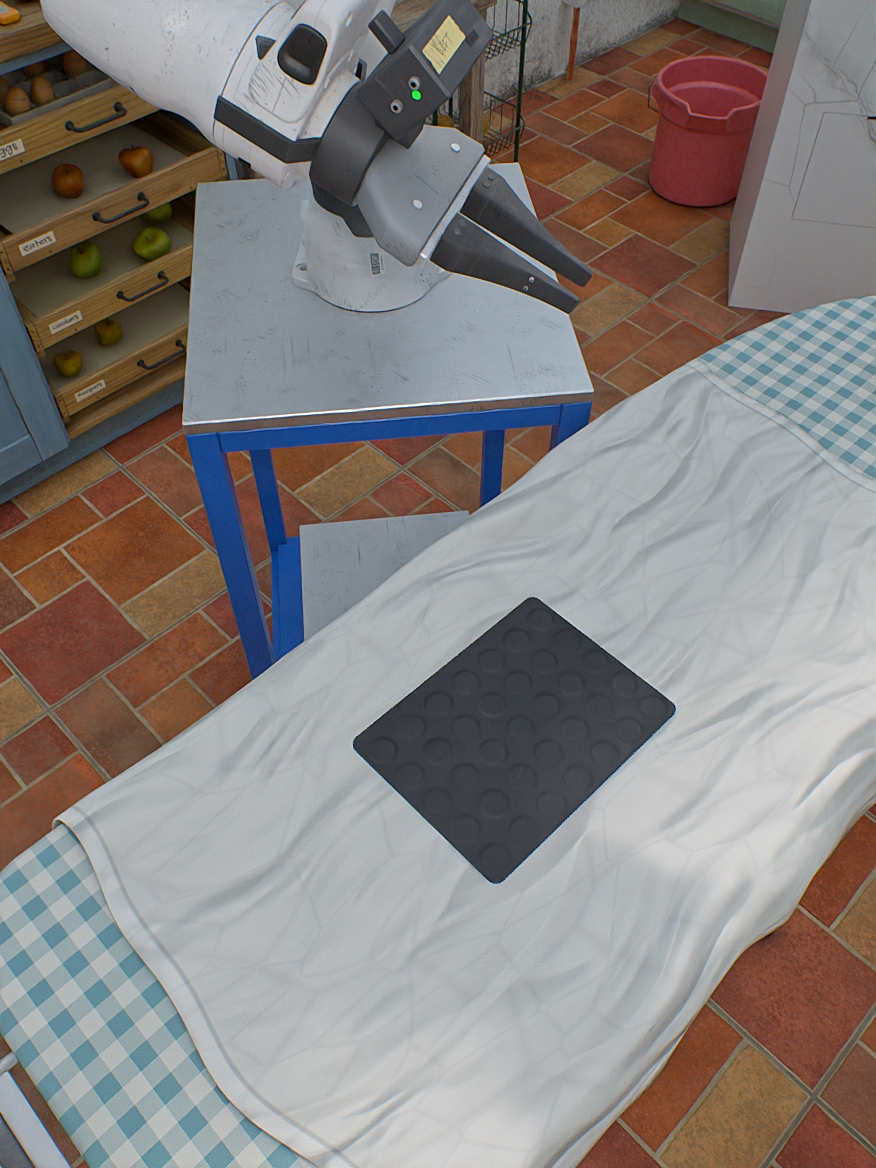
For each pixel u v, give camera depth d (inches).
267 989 24.93
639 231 110.50
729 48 139.10
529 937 25.75
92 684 73.25
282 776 28.63
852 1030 58.21
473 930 25.86
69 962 25.42
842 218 92.40
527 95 130.47
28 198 76.18
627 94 130.62
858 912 62.58
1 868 64.43
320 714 29.91
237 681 73.41
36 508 84.32
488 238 22.71
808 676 30.74
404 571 33.26
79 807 27.99
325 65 20.16
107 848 27.15
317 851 27.22
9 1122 23.66
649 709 29.87
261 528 82.88
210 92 21.30
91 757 69.52
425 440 89.50
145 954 25.47
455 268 22.85
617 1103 24.19
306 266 44.91
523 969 25.24
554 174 118.08
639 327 99.81
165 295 91.32
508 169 50.73
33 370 76.36
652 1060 25.21
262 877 26.76
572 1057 23.81
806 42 81.47
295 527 82.94
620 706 29.93
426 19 19.83
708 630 31.88
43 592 78.65
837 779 28.40
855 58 81.69
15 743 70.17
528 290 23.35
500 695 30.18
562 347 41.74
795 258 96.41
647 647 31.46
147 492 85.60
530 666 30.84
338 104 21.66
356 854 27.16
